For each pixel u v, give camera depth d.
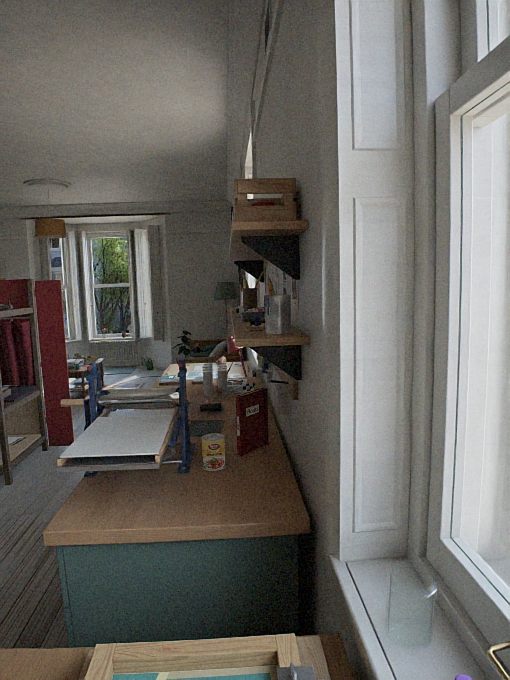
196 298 7.762
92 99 3.261
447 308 0.705
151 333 8.557
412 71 0.757
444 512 0.744
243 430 1.554
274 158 1.830
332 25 0.749
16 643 1.795
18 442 3.859
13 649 0.774
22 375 4.036
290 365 1.319
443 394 0.728
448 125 0.671
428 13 0.694
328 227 0.824
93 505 1.213
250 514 1.150
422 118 0.729
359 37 0.745
